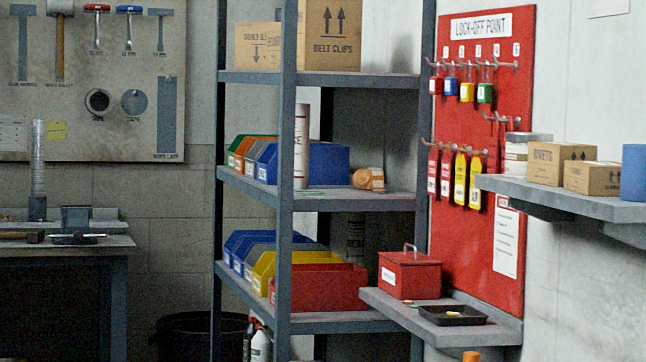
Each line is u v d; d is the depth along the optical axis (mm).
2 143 4476
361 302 3126
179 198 4693
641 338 2030
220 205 3922
